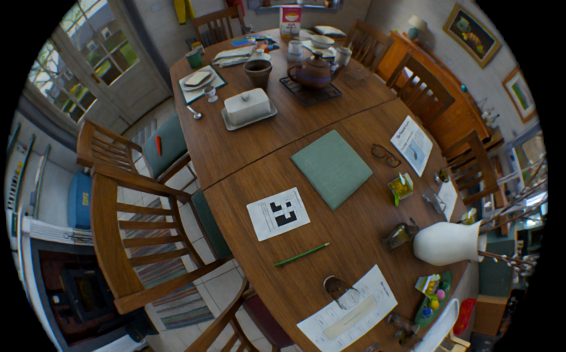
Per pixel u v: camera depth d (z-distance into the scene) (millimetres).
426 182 437
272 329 535
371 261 368
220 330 350
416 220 397
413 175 445
